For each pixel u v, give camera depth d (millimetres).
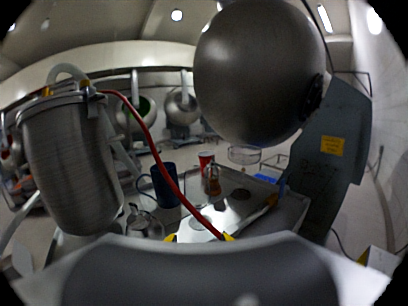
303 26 295
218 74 532
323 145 423
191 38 3179
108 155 268
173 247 54
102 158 240
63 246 189
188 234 294
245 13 336
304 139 503
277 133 716
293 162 579
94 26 1423
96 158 221
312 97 568
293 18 283
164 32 2644
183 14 1961
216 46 466
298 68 409
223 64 491
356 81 1986
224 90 567
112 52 2081
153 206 409
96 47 1812
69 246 198
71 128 163
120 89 3215
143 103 3624
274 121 621
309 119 1591
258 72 450
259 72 449
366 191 767
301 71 420
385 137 552
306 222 533
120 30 2002
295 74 428
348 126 300
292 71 419
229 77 513
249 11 326
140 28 2196
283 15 286
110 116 4022
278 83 461
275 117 598
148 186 539
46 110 116
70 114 156
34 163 118
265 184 457
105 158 251
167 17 1994
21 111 76
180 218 350
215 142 4358
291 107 562
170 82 4915
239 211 357
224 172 630
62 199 155
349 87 287
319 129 426
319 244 439
